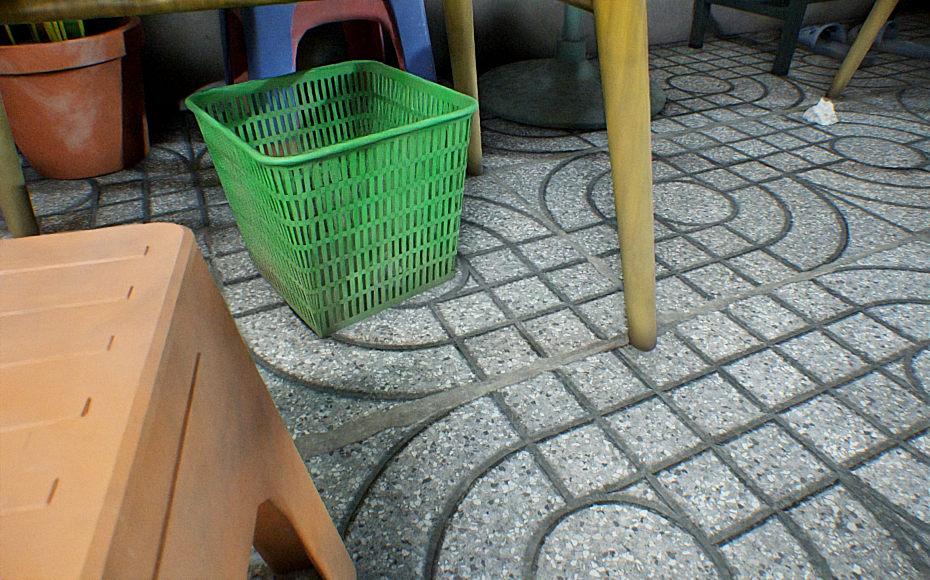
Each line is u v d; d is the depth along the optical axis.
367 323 0.614
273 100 0.649
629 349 0.580
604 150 0.978
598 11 0.429
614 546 0.412
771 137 1.024
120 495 0.126
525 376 0.550
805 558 0.404
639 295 0.542
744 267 0.695
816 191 0.855
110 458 0.131
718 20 1.588
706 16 1.472
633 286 0.539
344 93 0.697
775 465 0.467
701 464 0.468
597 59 1.431
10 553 0.113
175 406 0.165
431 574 0.397
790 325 0.608
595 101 1.073
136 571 0.126
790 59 1.301
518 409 0.517
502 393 0.533
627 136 0.467
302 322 0.616
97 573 0.112
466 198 0.840
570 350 0.579
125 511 0.126
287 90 0.654
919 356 0.569
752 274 0.684
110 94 0.853
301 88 0.663
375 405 0.521
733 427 0.499
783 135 1.031
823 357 0.568
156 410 0.153
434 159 0.564
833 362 0.563
